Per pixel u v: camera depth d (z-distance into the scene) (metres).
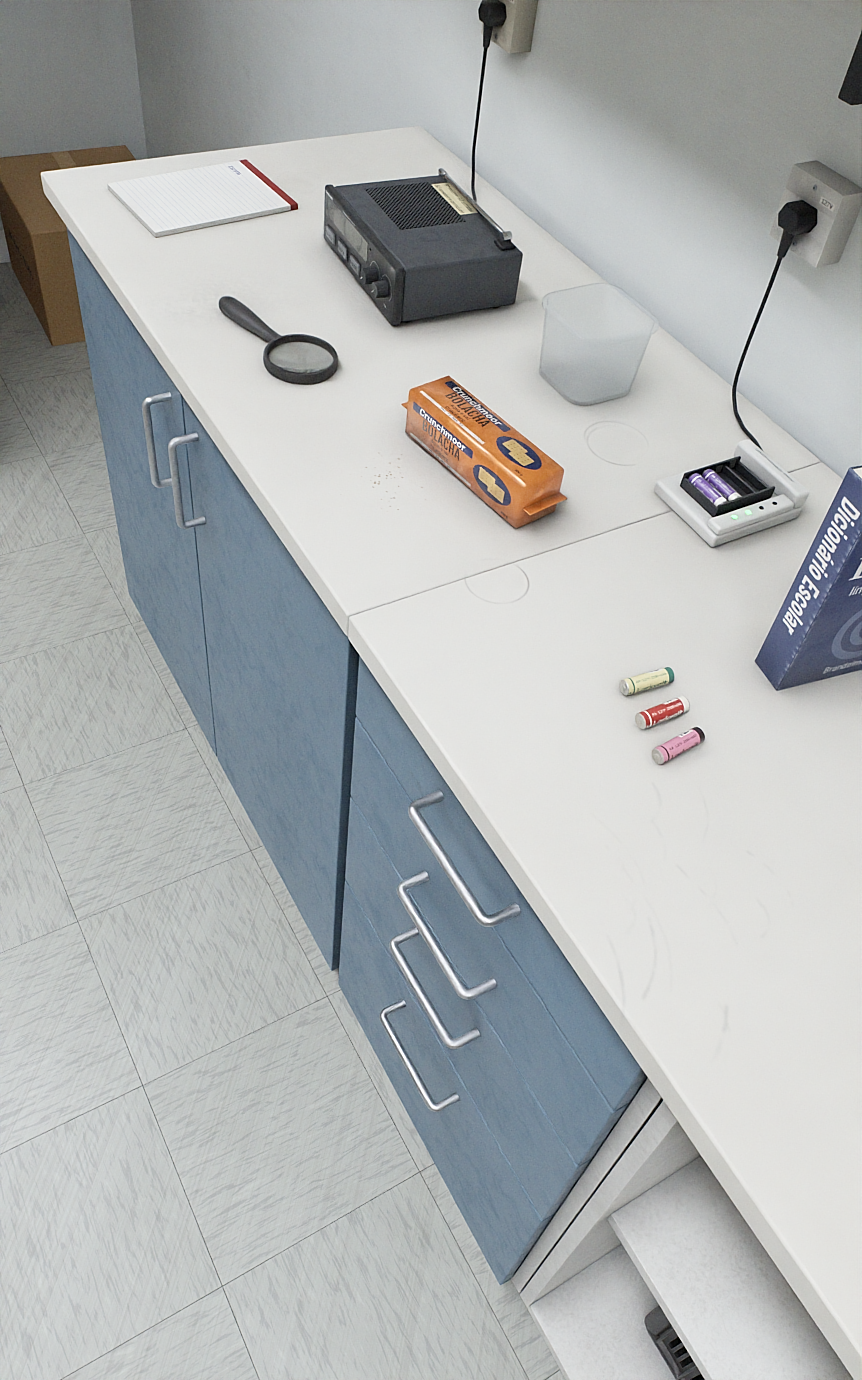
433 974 1.150
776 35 1.083
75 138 2.834
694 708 0.921
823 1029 0.737
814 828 0.850
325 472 1.079
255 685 1.417
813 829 0.849
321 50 1.910
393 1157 1.512
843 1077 0.715
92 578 2.198
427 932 1.016
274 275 1.322
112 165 1.469
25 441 2.464
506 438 1.052
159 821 1.834
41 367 2.660
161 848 1.799
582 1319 1.308
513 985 0.954
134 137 2.909
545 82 1.413
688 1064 0.709
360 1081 1.578
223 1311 1.366
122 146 2.846
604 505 1.093
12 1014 1.587
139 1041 1.581
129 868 1.768
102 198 1.404
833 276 1.119
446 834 0.976
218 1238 1.420
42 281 2.590
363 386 1.186
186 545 1.498
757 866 0.820
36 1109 1.503
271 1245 1.422
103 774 1.885
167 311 1.242
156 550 1.689
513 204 1.525
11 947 1.656
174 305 1.253
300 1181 1.478
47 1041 1.567
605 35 1.291
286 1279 1.397
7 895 1.712
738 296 1.242
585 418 1.192
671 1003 0.737
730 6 1.120
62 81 2.722
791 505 1.086
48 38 2.639
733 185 1.195
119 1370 1.312
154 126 2.825
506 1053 1.030
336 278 1.334
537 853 0.806
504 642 0.948
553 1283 1.261
